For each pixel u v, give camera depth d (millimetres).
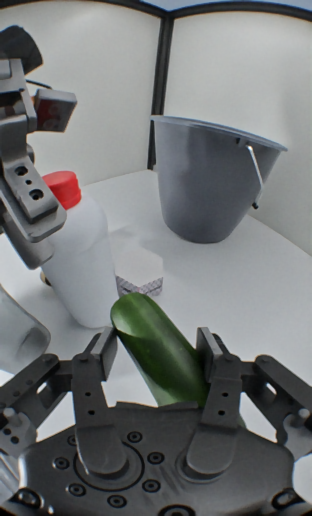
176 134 262
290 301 330
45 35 160
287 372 56
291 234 489
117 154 653
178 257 401
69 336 250
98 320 236
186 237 432
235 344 263
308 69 177
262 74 286
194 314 303
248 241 469
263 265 405
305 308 316
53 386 64
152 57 421
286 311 311
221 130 213
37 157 443
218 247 438
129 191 616
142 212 521
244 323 292
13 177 57
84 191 601
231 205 329
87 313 213
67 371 69
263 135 408
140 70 445
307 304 323
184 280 356
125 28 269
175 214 395
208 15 203
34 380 52
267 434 142
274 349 253
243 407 184
